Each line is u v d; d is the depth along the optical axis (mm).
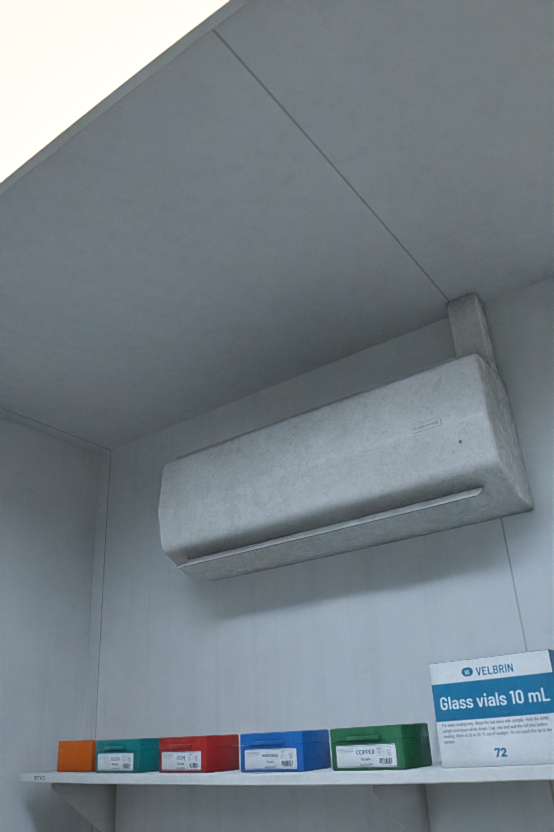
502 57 942
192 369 1714
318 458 1388
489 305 1497
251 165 1110
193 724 1599
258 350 1646
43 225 1210
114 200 1165
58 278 1352
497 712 994
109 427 2000
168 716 1652
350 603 1458
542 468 1304
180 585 1775
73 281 1363
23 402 1828
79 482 2068
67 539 1965
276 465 1451
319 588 1517
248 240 1280
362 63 944
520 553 1275
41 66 877
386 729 1093
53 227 1217
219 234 1260
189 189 1151
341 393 1667
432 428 1250
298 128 1045
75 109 943
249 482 1478
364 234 1280
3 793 1568
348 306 1495
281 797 1398
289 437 1464
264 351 1652
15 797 1590
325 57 933
